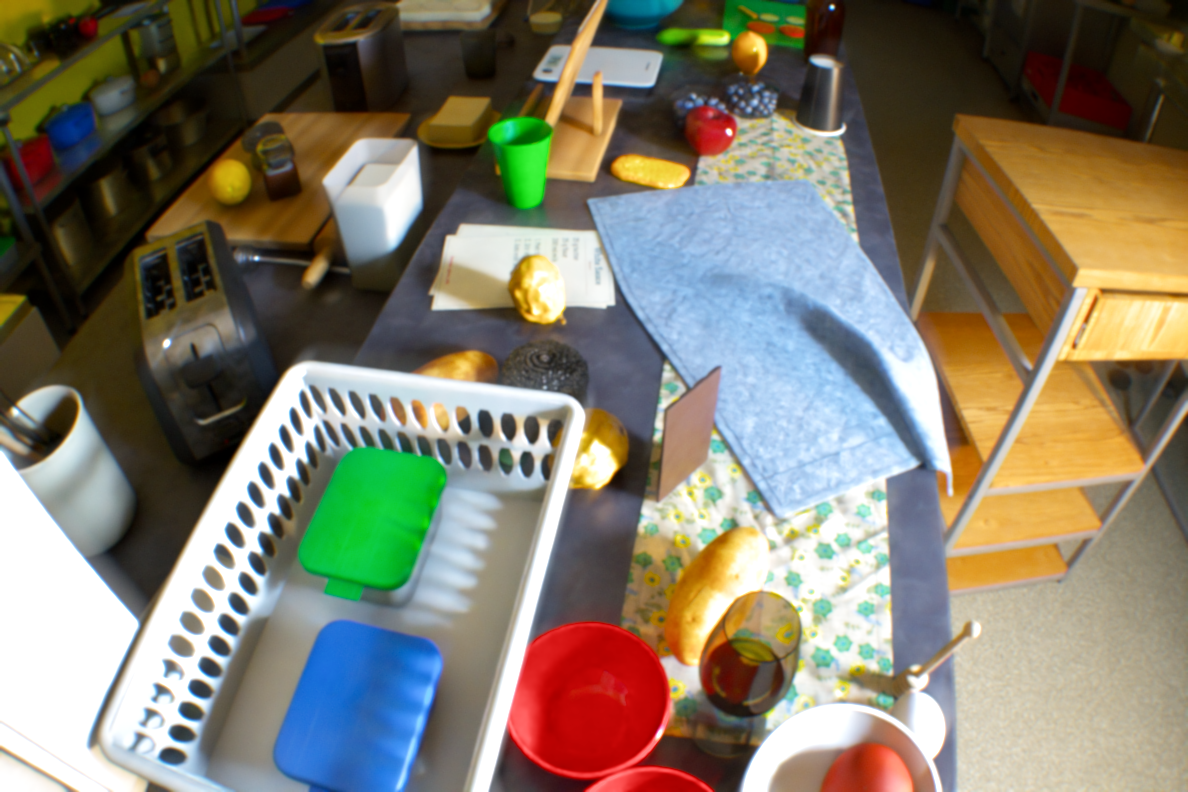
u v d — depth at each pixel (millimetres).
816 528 660
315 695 487
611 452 664
